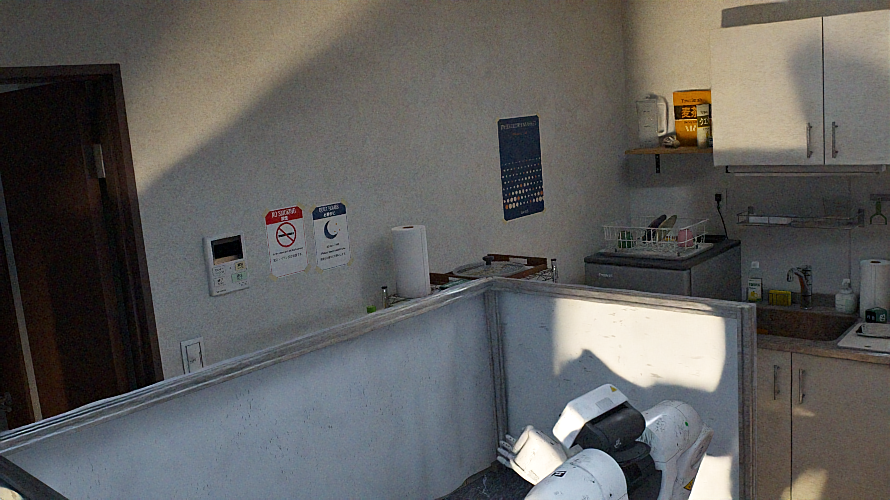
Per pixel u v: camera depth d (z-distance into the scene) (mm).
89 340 2331
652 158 4002
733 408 2031
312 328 2636
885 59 2937
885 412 2927
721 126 3388
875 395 2940
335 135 2666
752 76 3267
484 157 3243
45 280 2444
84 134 2166
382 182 2835
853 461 3033
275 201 2502
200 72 2286
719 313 1962
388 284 2882
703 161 3834
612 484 1249
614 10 3922
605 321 2237
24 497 1256
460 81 3112
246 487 1901
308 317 2622
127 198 2146
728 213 3799
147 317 2196
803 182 3543
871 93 2989
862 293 3338
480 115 3211
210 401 1815
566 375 2357
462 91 3124
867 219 3397
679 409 1455
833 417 3055
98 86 2122
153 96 2184
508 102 3340
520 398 2485
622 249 3609
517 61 3371
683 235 3546
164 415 1731
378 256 2839
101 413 1581
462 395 2455
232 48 2359
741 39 3268
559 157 3634
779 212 3636
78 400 2450
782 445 3207
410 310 2192
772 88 3223
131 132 2143
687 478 1506
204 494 1809
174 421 1751
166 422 1736
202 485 1804
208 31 2298
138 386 2300
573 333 2318
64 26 1996
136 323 2218
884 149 2994
